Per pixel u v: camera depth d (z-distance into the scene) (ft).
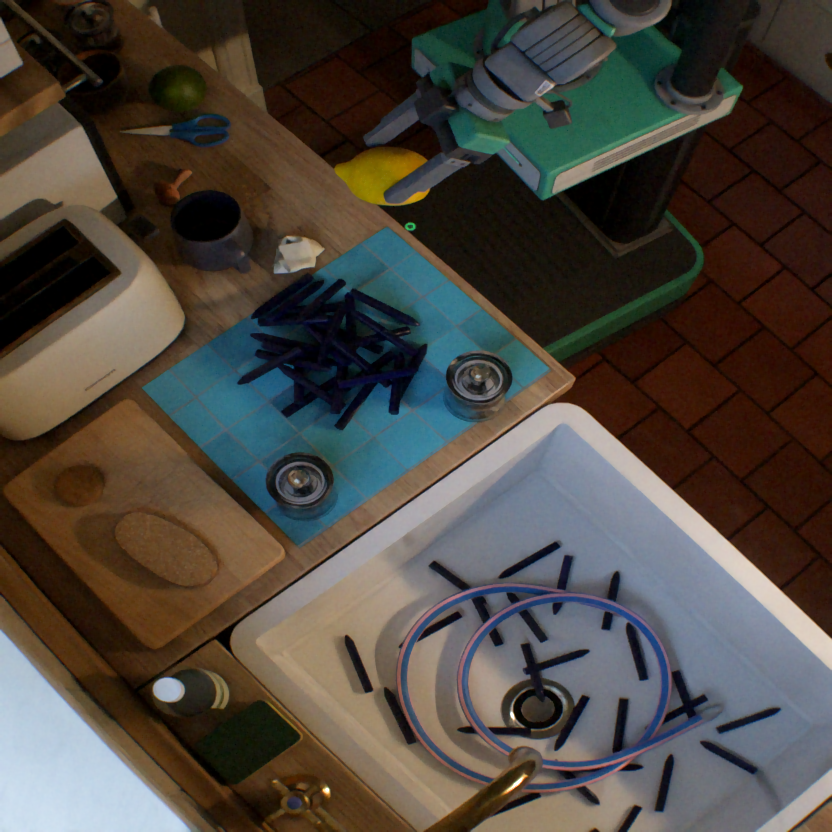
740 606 4.317
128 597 4.000
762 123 8.189
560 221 6.950
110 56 4.569
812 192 7.996
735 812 4.245
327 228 4.554
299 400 4.235
